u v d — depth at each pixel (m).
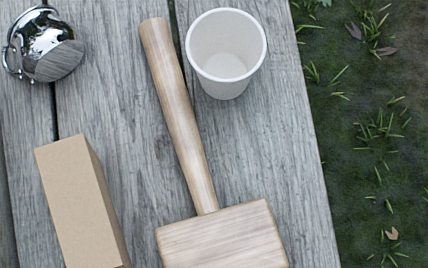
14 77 0.777
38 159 0.648
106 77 0.778
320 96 1.556
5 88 0.774
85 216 0.633
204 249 0.668
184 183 0.745
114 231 0.644
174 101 0.738
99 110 0.767
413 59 1.583
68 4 0.803
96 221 0.632
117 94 0.772
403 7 1.620
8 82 0.776
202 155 0.722
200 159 0.719
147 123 0.763
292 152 0.756
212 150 0.756
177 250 0.668
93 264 0.621
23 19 0.728
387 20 1.610
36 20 0.727
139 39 0.791
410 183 1.500
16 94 0.772
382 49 1.587
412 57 1.584
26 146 0.755
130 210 0.736
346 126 1.537
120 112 0.767
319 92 1.558
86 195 0.639
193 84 0.777
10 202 0.734
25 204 0.737
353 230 1.470
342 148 1.522
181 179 0.746
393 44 1.593
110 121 0.764
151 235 0.729
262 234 0.672
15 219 0.732
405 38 1.597
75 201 0.637
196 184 0.710
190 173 0.714
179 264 0.664
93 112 0.766
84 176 0.644
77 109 0.767
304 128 0.764
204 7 0.804
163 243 0.671
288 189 0.744
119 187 0.743
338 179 1.502
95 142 0.757
